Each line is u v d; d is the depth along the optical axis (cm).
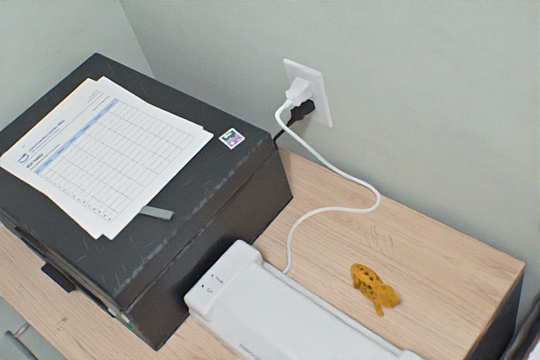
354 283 91.3
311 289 94.2
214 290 89.7
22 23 107.7
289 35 91.8
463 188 89.9
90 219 89.8
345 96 93.2
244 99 115.1
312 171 108.6
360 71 86.7
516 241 90.5
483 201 89.0
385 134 93.3
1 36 105.8
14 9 105.6
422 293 89.6
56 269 103.0
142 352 94.1
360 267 89.2
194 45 113.2
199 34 109.1
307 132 108.3
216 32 104.9
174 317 92.8
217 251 94.5
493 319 87.5
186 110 100.2
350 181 105.3
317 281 94.8
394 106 87.1
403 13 73.6
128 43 126.4
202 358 91.2
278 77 101.9
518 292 93.6
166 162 93.5
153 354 93.4
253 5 92.4
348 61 86.9
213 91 121.2
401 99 85.1
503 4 63.6
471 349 84.0
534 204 82.1
